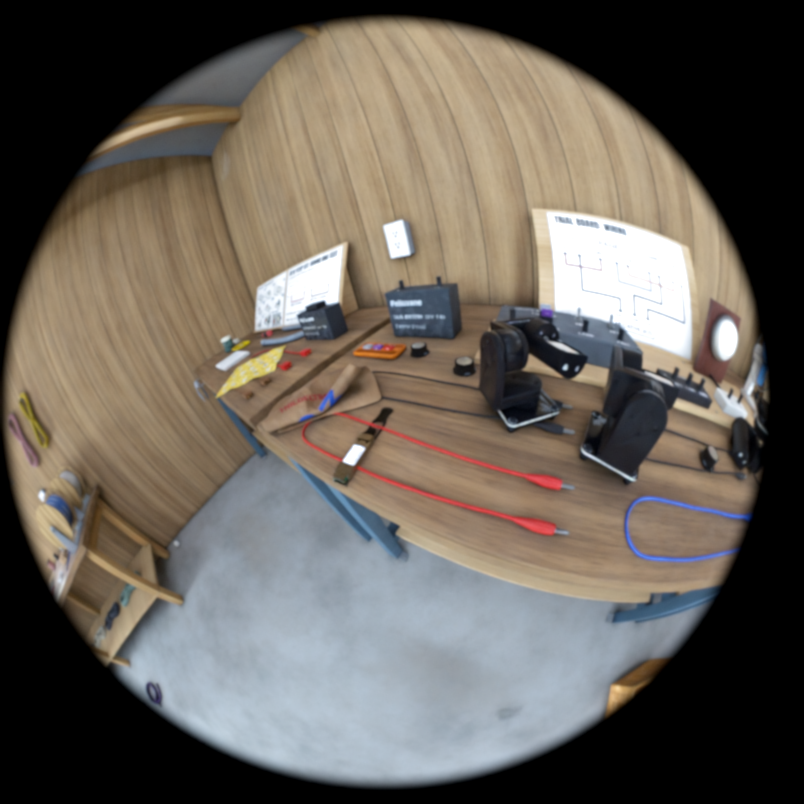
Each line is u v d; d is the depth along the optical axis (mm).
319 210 652
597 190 172
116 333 570
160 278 735
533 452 182
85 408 420
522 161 244
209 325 1147
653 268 158
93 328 402
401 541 897
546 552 109
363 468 220
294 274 890
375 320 659
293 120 325
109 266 364
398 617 605
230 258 1109
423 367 358
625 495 104
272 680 314
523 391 197
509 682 230
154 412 903
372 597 697
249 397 427
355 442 246
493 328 204
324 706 235
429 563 781
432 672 369
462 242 511
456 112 200
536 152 200
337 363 455
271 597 707
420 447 228
